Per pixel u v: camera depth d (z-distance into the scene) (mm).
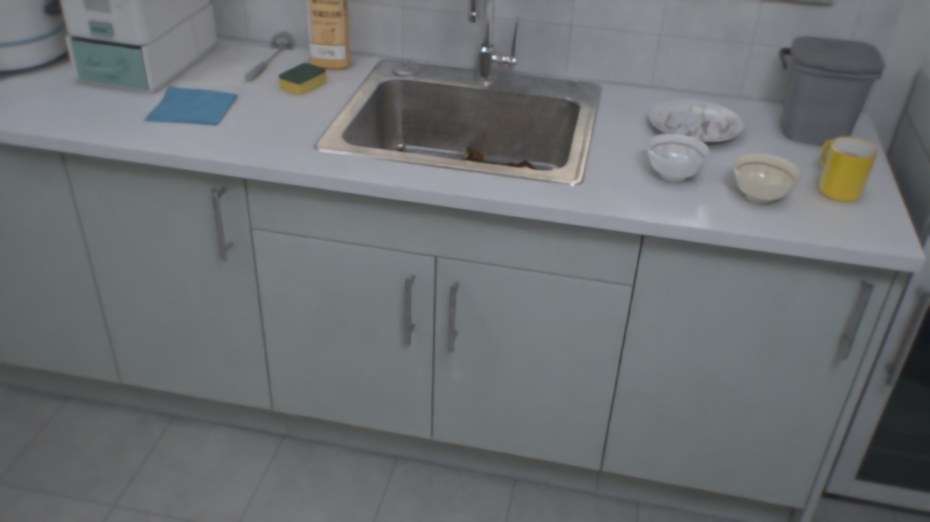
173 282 1953
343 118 1859
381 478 2155
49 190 1878
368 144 1976
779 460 1871
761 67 1980
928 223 1704
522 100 2012
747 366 1752
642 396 1852
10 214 1940
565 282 1731
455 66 2116
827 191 1653
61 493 2089
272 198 1767
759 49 1959
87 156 1806
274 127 1818
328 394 2049
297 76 1955
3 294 2088
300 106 1904
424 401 1996
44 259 1996
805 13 1897
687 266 1652
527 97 2006
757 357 1735
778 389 1768
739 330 1708
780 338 1699
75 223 1915
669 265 1659
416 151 2114
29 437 2229
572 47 2044
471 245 1729
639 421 1893
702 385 1802
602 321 1765
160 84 1945
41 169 1850
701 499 2075
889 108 1976
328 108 1901
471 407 1976
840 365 1704
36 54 1972
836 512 2123
